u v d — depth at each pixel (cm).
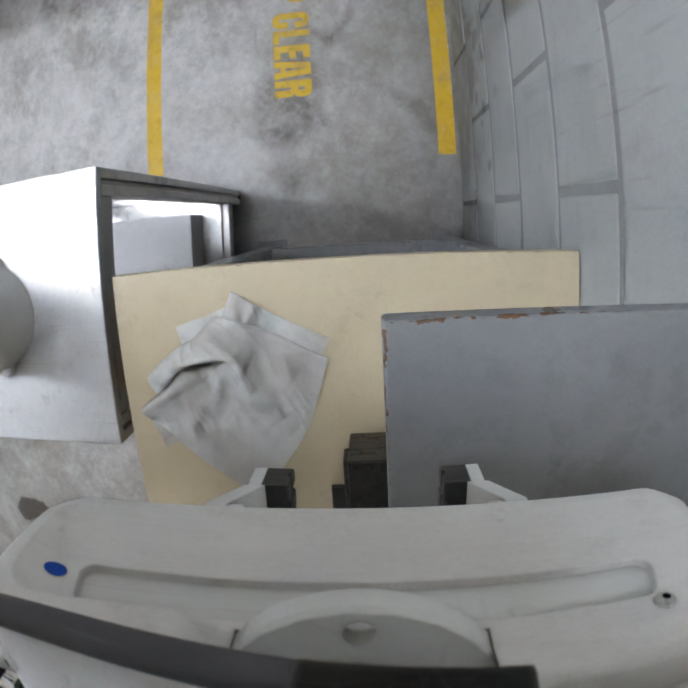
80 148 147.9
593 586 11.4
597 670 8.6
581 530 13.4
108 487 173.8
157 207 137.6
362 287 66.2
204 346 64.4
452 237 147.9
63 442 170.6
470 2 107.1
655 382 24.8
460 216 151.0
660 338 24.3
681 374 24.6
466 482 18.8
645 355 24.5
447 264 65.3
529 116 79.0
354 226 152.5
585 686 8.7
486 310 25.6
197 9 137.7
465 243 114.7
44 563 11.6
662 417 25.2
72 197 65.7
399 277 65.8
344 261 65.5
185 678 5.5
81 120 145.8
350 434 67.8
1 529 181.4
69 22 137.6
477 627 9.8
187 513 15.1
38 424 73.5
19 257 67.7
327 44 140.4
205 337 64.7
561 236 71.3
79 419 73.0
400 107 144.4
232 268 66.0
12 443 171.7
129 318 67.7
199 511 15.2
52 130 146.4
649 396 24.9
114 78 142.8
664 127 39.6
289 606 9.7
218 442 71.1
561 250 65.5
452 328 24.4
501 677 5.1
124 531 13.9
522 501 15.4
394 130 146.0
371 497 60.8
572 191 65.5
